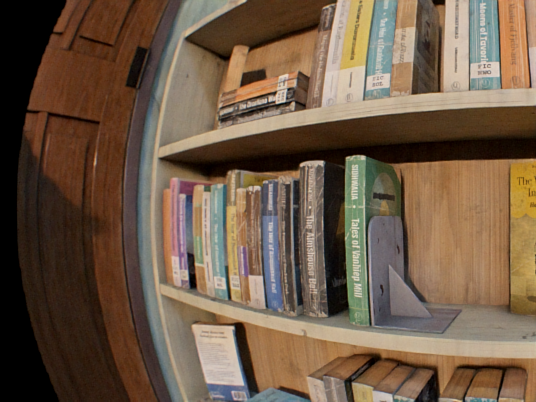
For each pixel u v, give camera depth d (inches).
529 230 18.56
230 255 18.33
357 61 16.52
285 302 16.94
